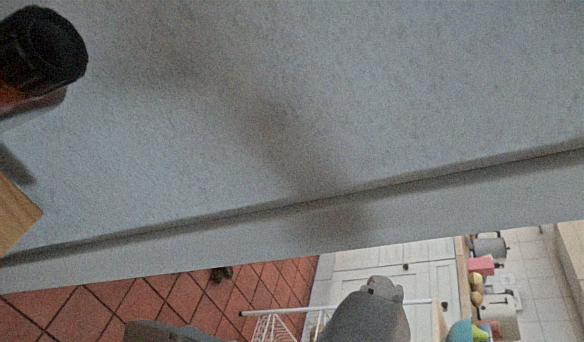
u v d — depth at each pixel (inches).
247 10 8.90
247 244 13.30
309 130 10.56
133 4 9.40
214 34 9.44
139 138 12.11
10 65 5.92
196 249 14.13
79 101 11.70
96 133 12.38
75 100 11.71
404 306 80.84
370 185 11.27
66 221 15.87
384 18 8.36
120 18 9.71
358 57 9.02
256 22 9.03
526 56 8.20
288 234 12.53
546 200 9.64
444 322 57.61
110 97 11.35
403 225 11.21
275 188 12.17
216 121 11.06
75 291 43.91
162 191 13.41
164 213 14.14
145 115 11.48
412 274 86.00
